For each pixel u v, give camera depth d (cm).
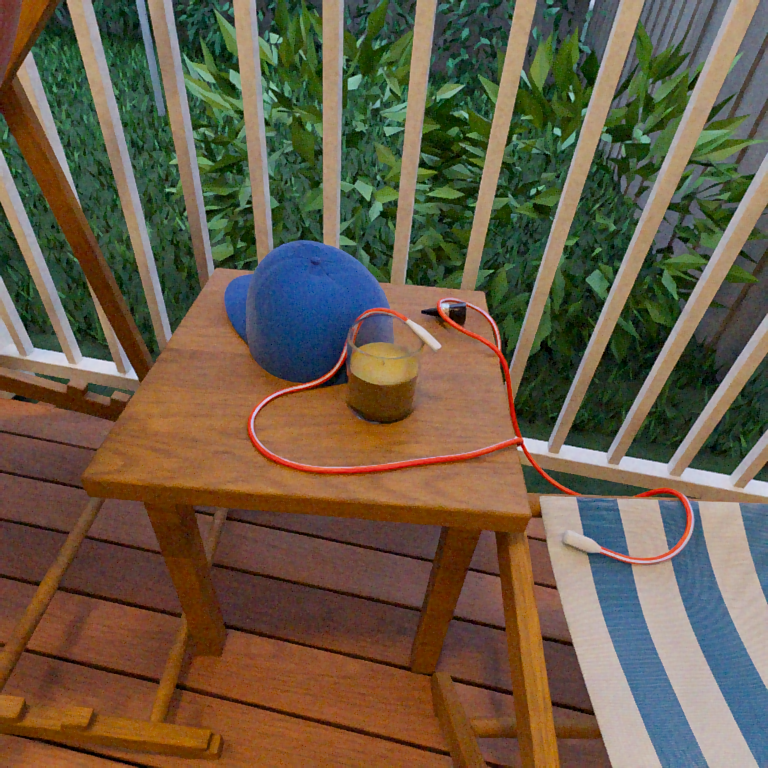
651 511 54.6
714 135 105.1
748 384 149.1
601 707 42.1
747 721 43.5
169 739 64.3
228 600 84.5
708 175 125.6
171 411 53.9
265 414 54.6
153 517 55.1
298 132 112.7
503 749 71.3
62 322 105.7
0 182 87.1
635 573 51.4
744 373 83.1
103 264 83.3
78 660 76.3
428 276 186.7
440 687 70.1
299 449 51.1
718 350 155.2
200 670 76.2
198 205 83.0
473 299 76.7
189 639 74.7
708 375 150.7
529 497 54.5
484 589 89.2
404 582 89.1
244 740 70.0
